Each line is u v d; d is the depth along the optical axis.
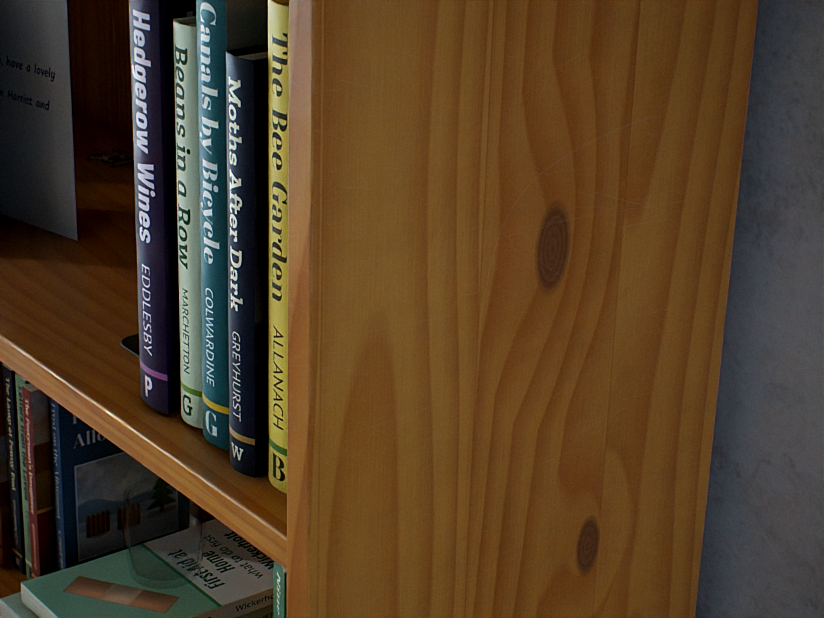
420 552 0.918
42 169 1.271
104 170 1.417
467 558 0.942
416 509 0.906
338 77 0.789
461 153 0.849
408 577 0.918
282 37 0.845
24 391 1.357
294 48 0.787
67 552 1.392
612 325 0.955
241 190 0.892
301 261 0.819
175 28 0.919
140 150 0.962
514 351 0.914
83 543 1.399
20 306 1.154
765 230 1.008
